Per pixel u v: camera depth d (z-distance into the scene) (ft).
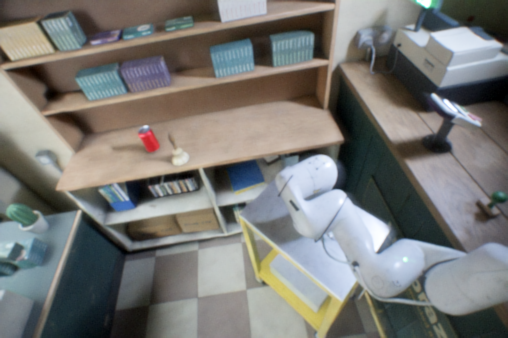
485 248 1.504
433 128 3.158
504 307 1.948
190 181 4.938
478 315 2.308
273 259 4.818
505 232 2.285
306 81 4.486
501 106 3.244
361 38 3.924
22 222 4.221
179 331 4.909
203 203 4.930
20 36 3.173
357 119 4.137
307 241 2.996
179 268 5.684
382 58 4.260
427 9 3.187
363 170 4.222
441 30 3.302
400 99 3.566
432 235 2.762
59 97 4.068
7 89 4.055
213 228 5.772
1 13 3.299
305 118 4.309
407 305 3.519
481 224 2.355
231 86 4.401
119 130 4.748
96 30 3.557
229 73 3.815
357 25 3.921
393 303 3.926
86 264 4.708
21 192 5.502
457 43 2.909
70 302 4.197
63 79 4.002
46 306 3.718
